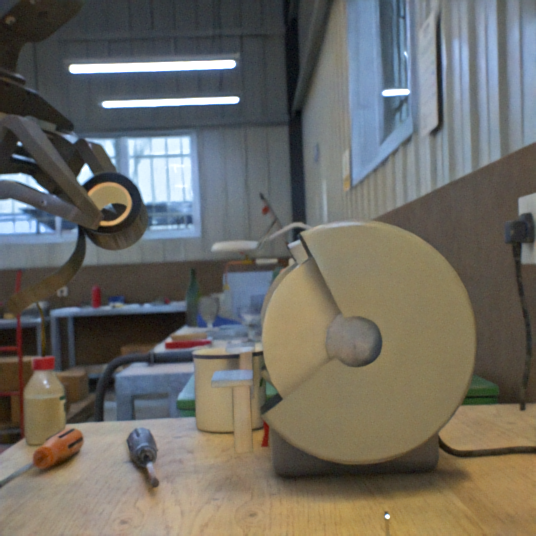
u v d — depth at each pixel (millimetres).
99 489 746
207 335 3155
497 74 1720
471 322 654
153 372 2172
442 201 1682
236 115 8700
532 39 1509
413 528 596
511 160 1231
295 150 8382
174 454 872
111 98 7242
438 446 756
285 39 8680
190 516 648
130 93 8682
